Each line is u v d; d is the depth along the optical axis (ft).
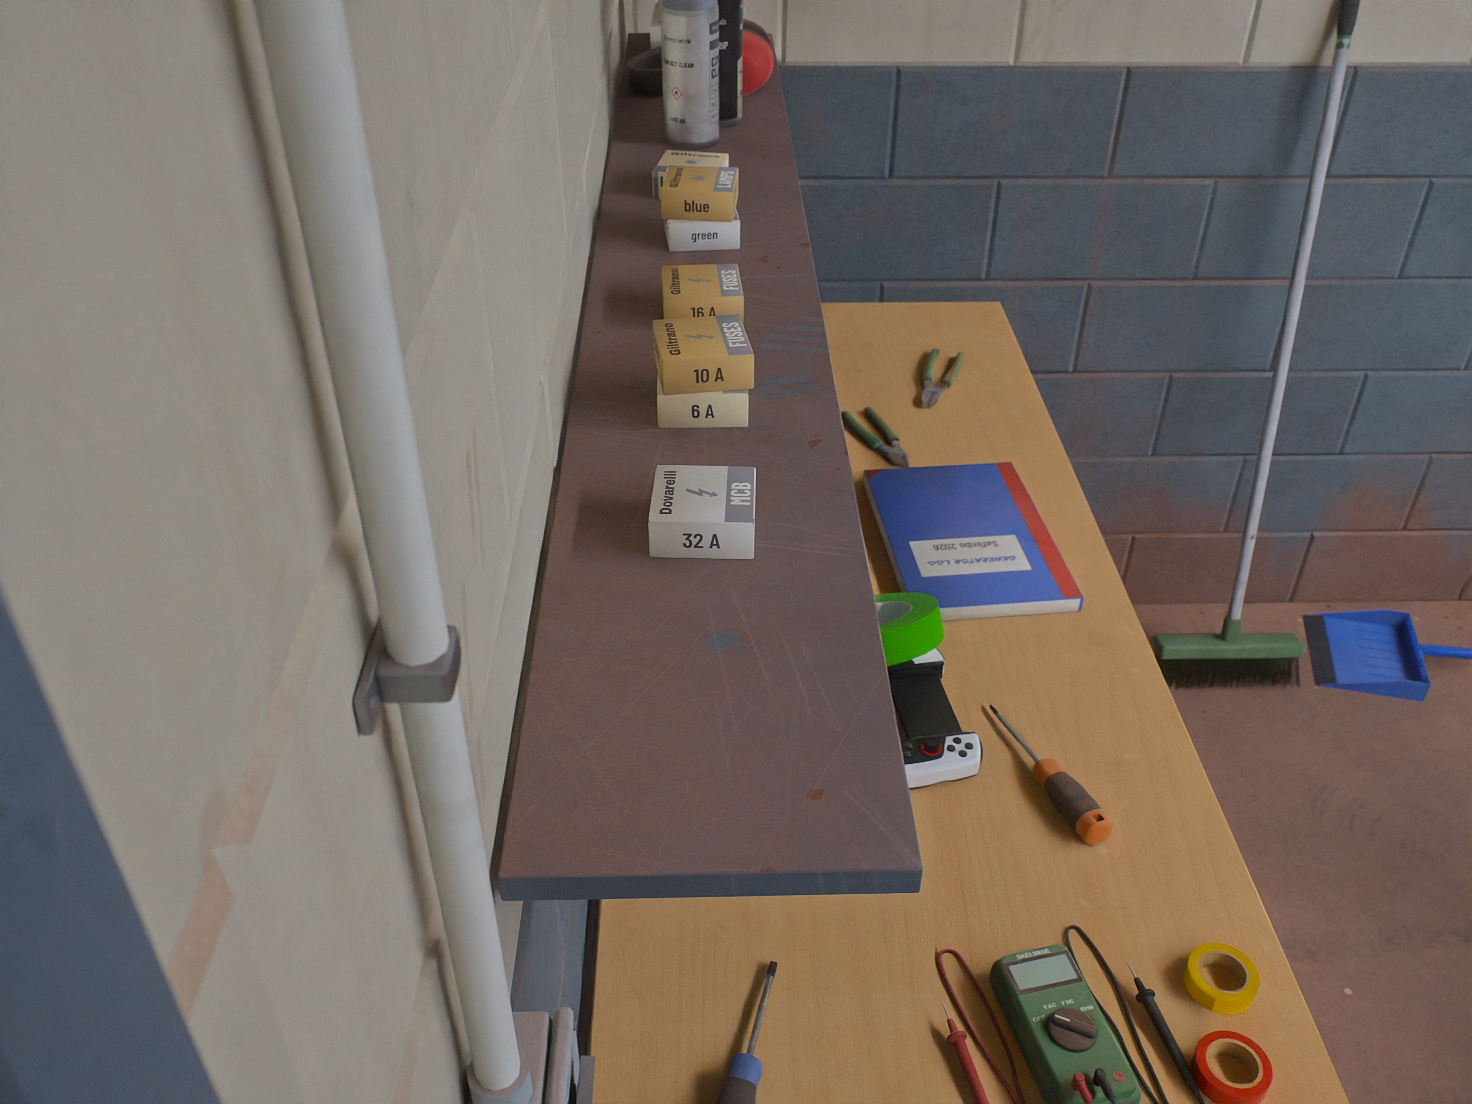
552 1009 2.969
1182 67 7.278
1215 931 3.778
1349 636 9.337
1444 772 8.269
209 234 0.953
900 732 4.433
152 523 0.850
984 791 4.216
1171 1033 3.467
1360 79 7.340
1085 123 7.440
